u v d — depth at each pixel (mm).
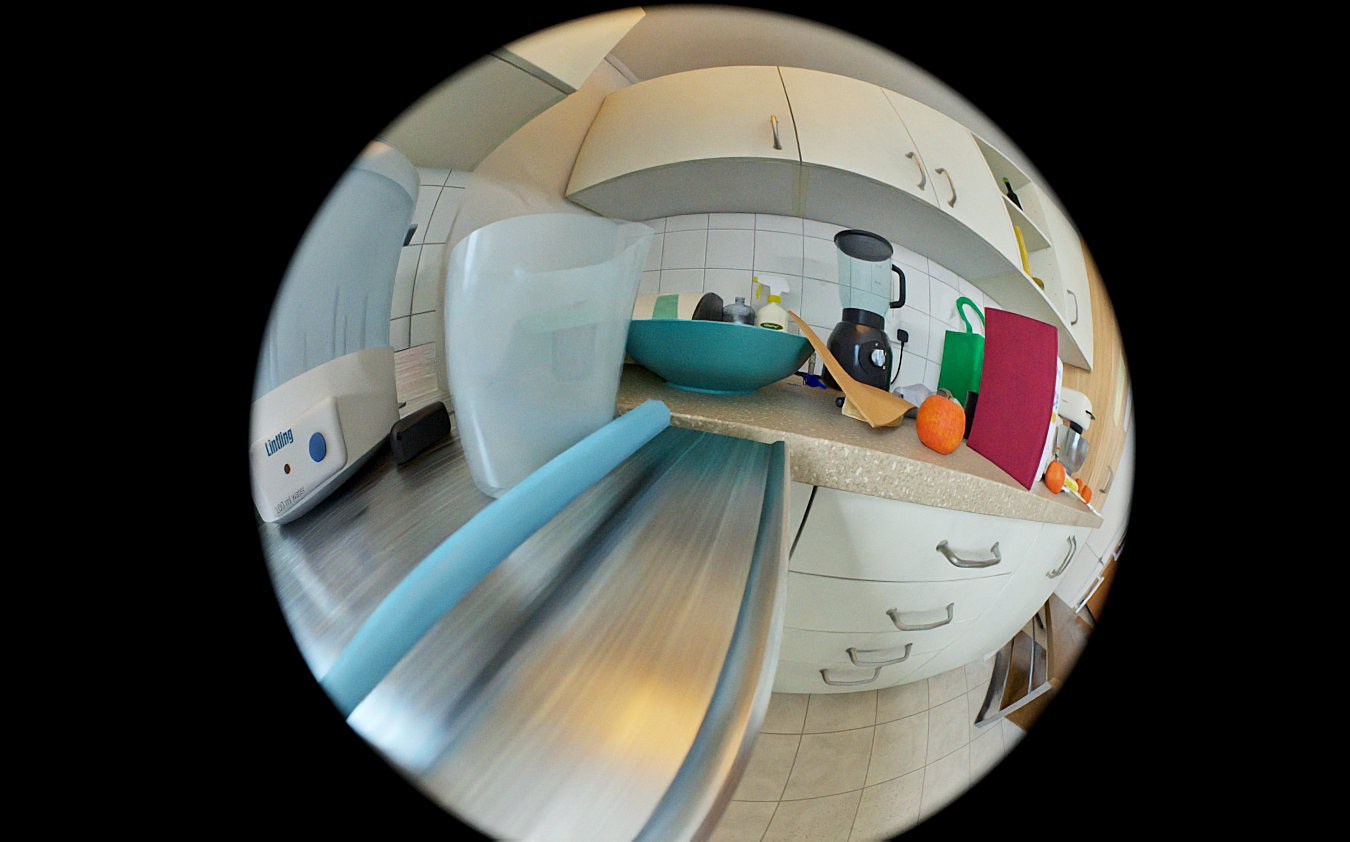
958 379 381
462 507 74
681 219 623
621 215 596
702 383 274
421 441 105
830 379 467
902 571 227
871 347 385
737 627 50
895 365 589
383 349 74
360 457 56
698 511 95
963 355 350
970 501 137
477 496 83
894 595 241
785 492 104
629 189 429
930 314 473
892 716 266
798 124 167
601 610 52
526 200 317
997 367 143
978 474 134
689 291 720
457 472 95
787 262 593
